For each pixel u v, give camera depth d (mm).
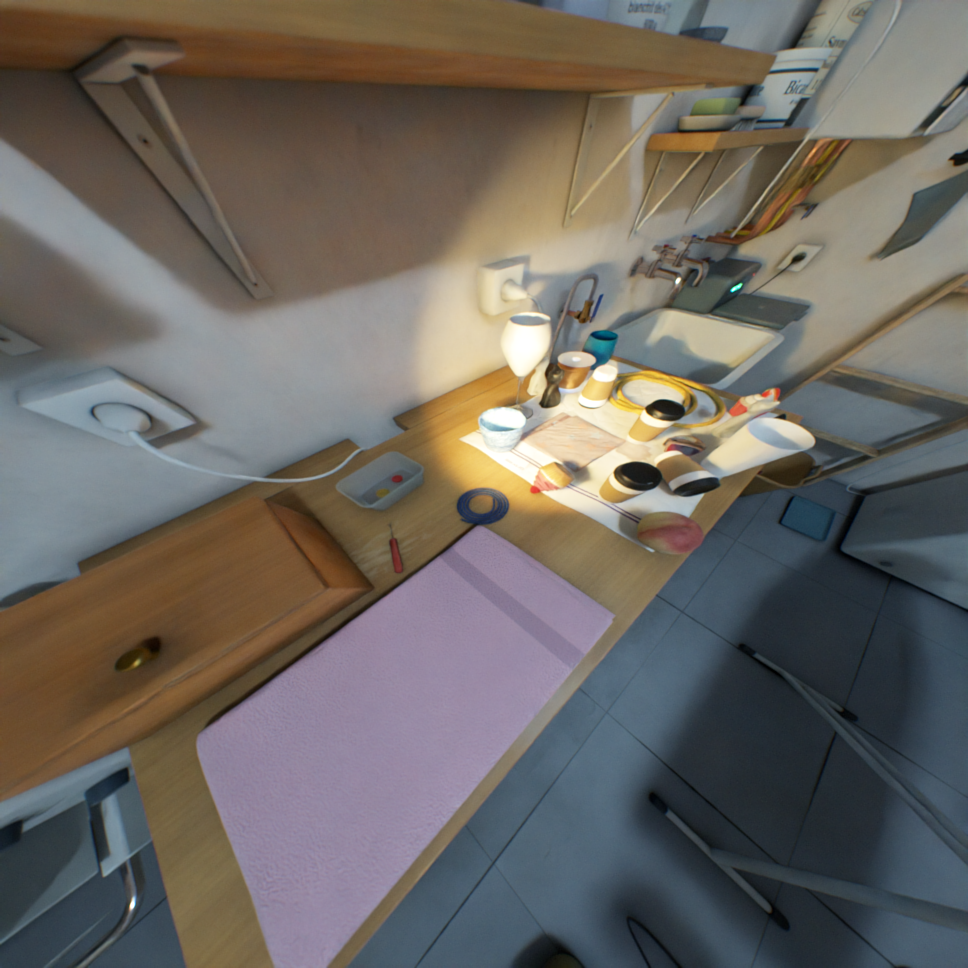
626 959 642
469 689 285
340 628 339
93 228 215
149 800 254
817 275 999
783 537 1284
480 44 162
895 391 1093
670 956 640
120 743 245
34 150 181
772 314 925
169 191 220
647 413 445
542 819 774
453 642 312
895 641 1021
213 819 246
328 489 473
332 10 126
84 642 231
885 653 999
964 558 929
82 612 246
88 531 378
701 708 915
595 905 687
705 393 618
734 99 427
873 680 952
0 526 315
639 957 643
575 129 384
